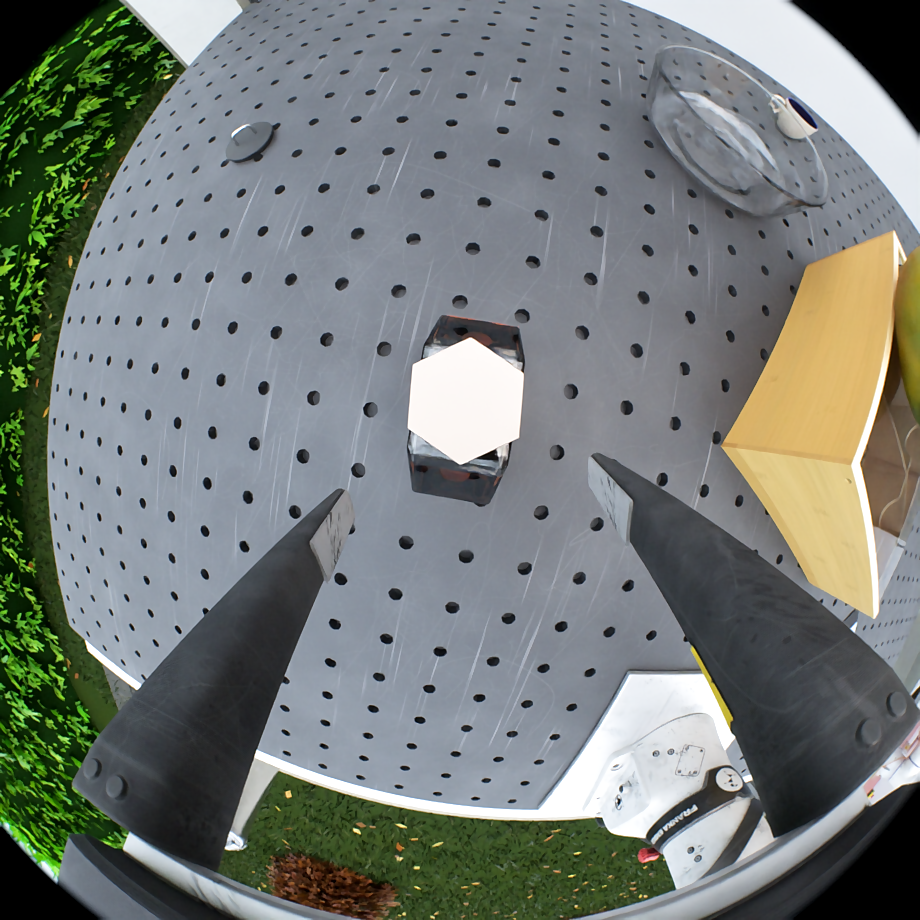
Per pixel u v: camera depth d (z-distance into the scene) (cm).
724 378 26.5
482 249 26.7
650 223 25.3
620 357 27.0
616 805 27.6
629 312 26.5
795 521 23.1
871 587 14.8
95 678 149.7
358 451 29.0
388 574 30.1
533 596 29.6
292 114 25.4
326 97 25.5
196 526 30.9
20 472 139.2
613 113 23.7
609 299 26.5
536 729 31.3
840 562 18.7
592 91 23.4
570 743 31.5
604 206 25.5
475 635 30.3
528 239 26.3
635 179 24.8
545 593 29.5
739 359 26.1
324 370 28.5
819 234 22.7
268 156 26.3
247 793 83.9
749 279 25.0
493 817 125.7
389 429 28.7
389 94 24.8
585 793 31.6
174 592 32.9
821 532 19.6
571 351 27.2
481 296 27.2
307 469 29.5
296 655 31.7
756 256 24.6
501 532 29.1
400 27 22.8
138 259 28.2
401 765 33.0
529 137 24.9
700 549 6.0
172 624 32.7
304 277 27.7
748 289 25.2
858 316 14.2
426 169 26.0
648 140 23.9
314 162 26.2
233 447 29.7
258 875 192.1
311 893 129.2
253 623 6.4
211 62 23.7
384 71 24.9
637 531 8.4
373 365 28.2
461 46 23.2
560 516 28.7
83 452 31.3
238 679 5.3
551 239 26.2
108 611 33.8
